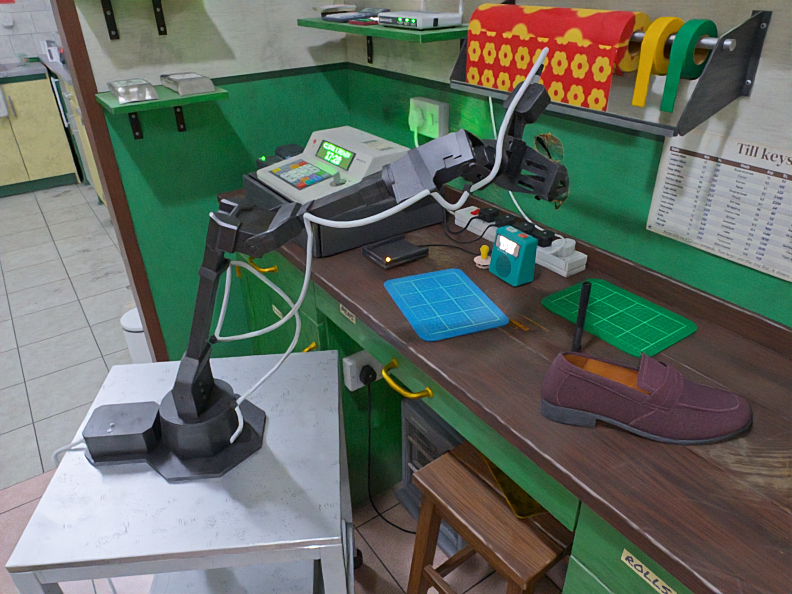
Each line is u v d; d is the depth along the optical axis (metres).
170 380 1.163
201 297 0.855
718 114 0.940
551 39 1.007
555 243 1.218
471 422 0.955
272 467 0.956
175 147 1.635
